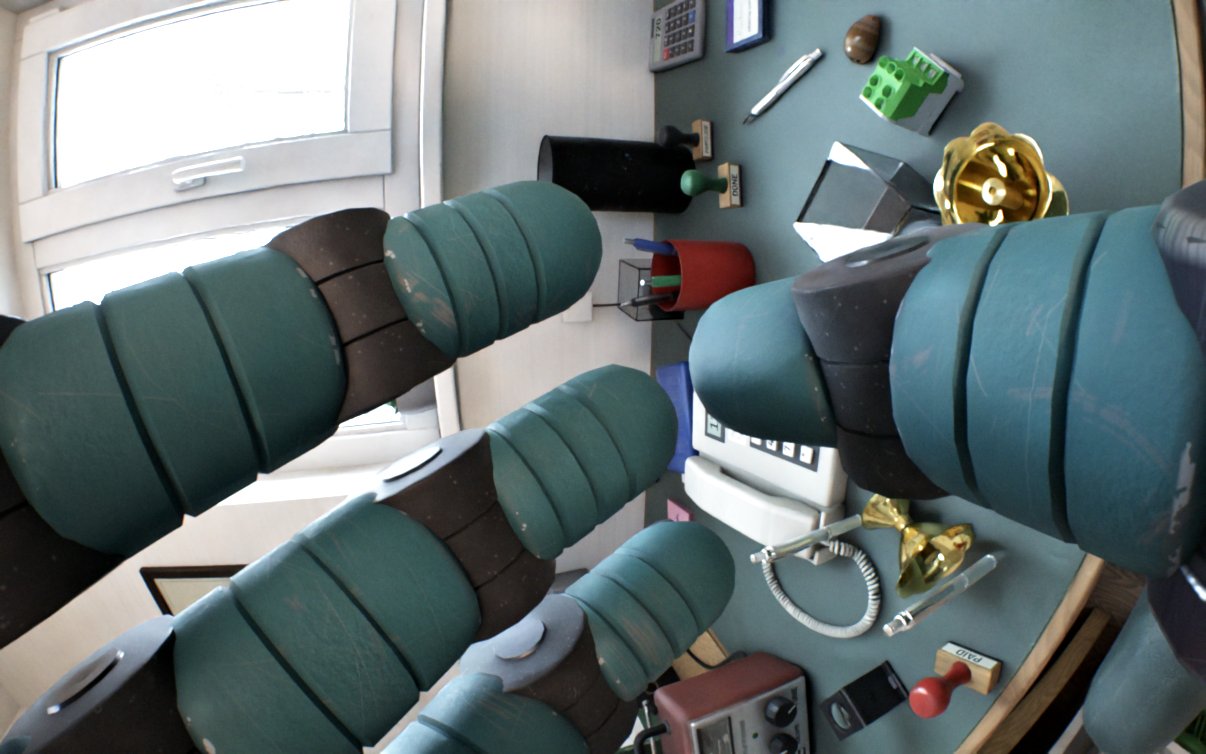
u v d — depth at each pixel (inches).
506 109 24.18
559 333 29.46
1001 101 7.87
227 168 20.38
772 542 16.48
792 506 16.18
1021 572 8.69
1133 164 5.22
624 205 22.88
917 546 10.07
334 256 2.02
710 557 3.42
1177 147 4.17
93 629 22.35
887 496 2.22
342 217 2.06
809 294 2.19
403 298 2.27
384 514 2.11
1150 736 2.41
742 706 15.77
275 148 22.87
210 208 22.89
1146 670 2.78
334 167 24.66
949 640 10.70
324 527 1.97
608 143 21.37
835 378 2.28
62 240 18.55
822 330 2.22
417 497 2.20
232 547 25.80
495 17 22.06
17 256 16.92
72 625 21.40
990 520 9.78
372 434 31.38
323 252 1.99
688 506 28.03
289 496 26.84
